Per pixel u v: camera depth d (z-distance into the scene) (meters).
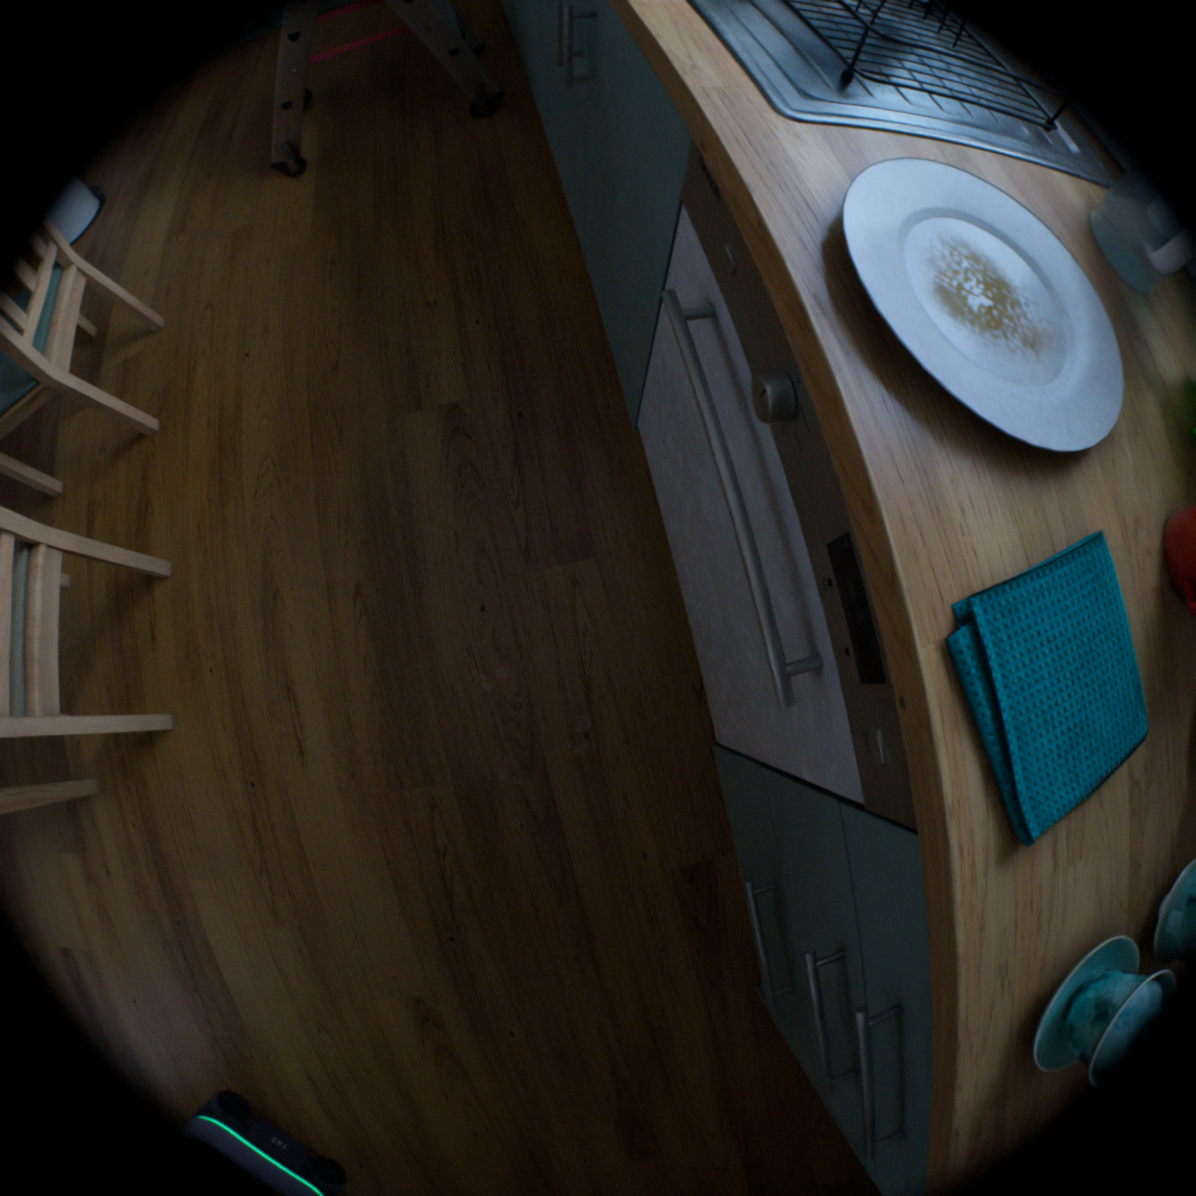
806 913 0.667
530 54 1.139
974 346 0.334
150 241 1.311
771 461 0.511
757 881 0.922
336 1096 1.034
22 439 1.208
